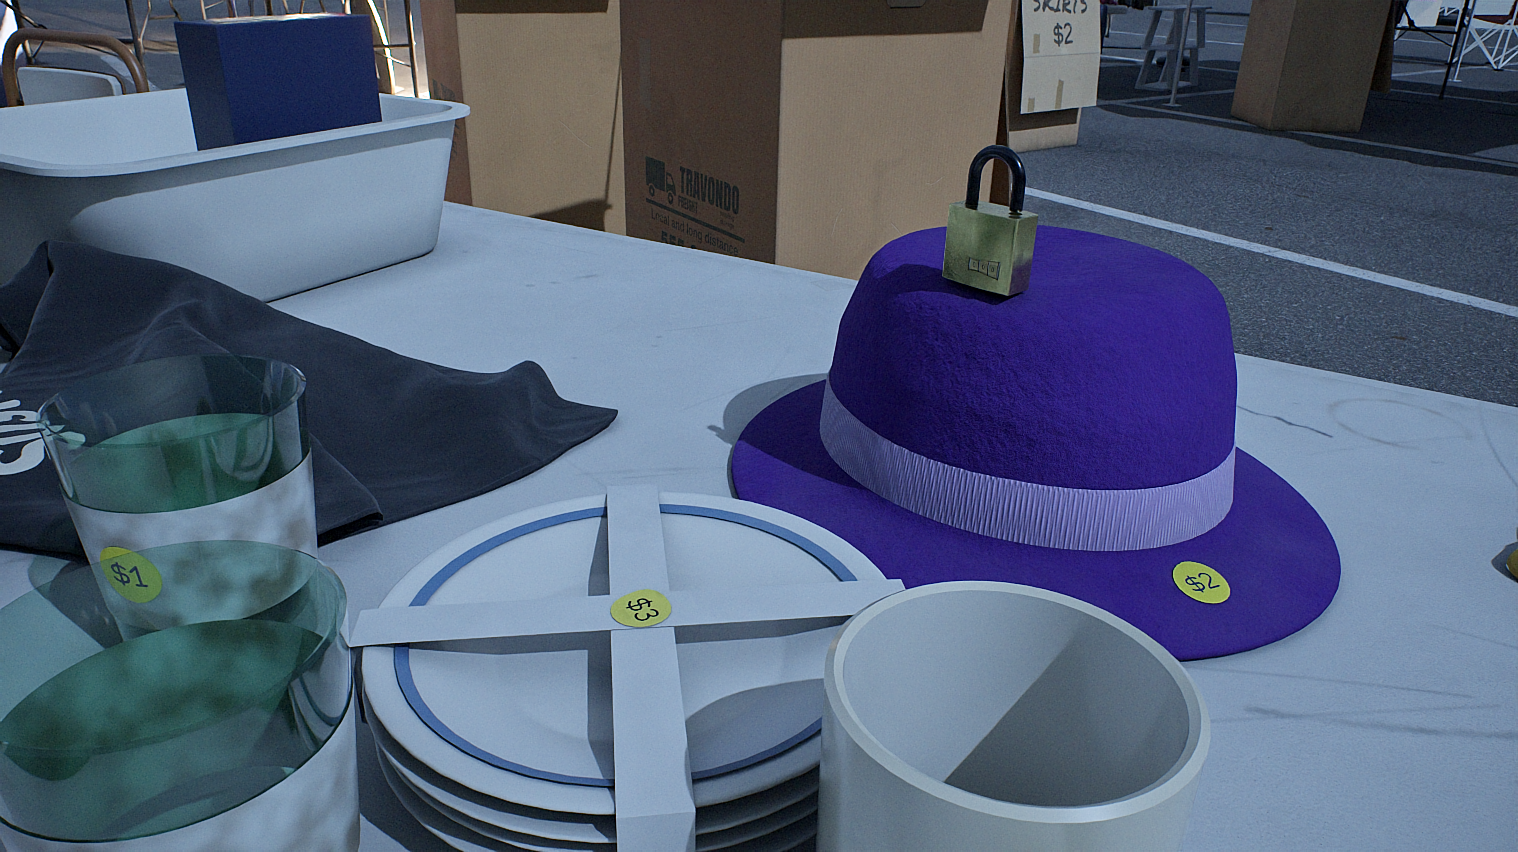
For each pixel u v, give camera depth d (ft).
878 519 1.493
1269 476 1.694
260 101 2.425
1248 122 21.836
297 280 2.482
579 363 2.147
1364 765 1.135
